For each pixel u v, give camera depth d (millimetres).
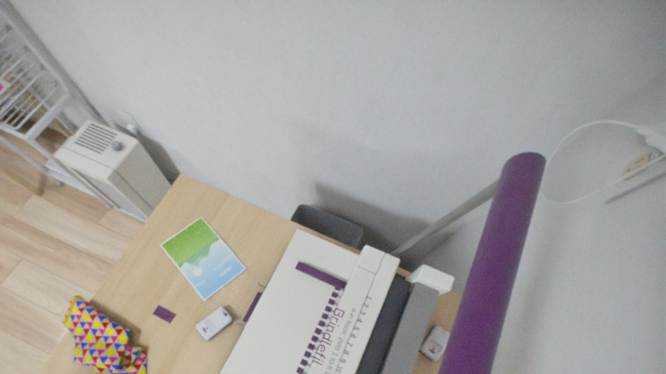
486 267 178
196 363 451
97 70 973
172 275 492
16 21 885
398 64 543
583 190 446
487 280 174
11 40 1035
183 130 1078
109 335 446
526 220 184
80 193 1543
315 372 352
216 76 767
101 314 456
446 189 773
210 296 481
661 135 315
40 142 1630
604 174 419
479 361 157
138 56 827
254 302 456
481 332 162
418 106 600
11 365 1284
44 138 1639
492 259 178
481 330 163
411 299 379
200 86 827
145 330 464
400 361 356
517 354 425
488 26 439
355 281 388
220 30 640
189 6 621
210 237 512
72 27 837
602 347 310
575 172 484
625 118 429
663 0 348
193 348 458
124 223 1500
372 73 580
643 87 422
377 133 706
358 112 676
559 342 365
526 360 404
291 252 443
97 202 1530
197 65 761
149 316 471
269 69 676
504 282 171
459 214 274
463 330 168
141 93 982
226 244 511
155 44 759
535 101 501
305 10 529
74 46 911
